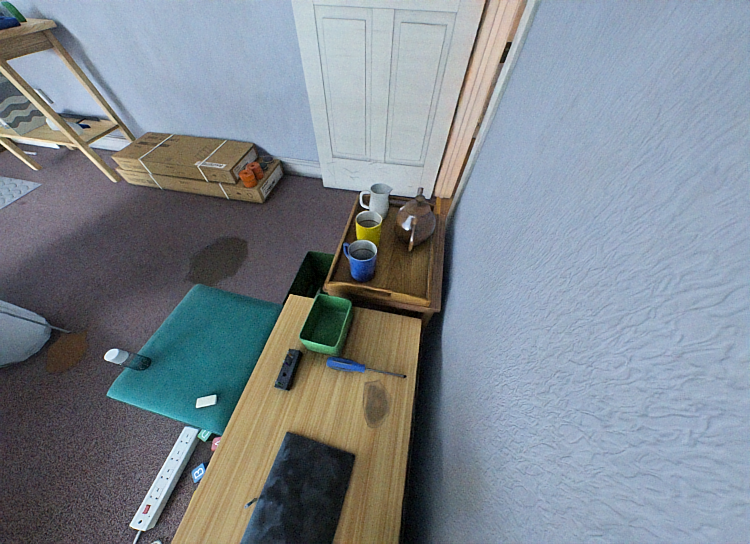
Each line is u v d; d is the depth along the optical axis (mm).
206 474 445
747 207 112
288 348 581
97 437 875
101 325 1119
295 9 1002
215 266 1318
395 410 510
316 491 428
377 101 1231
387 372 542
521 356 268
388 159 1487
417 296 588
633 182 172
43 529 740
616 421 152
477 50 1048
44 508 767
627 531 135
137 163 1536
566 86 282
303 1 979
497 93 527
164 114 1647
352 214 764
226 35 1217
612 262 177
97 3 1215
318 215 1573
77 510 765
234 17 1153
